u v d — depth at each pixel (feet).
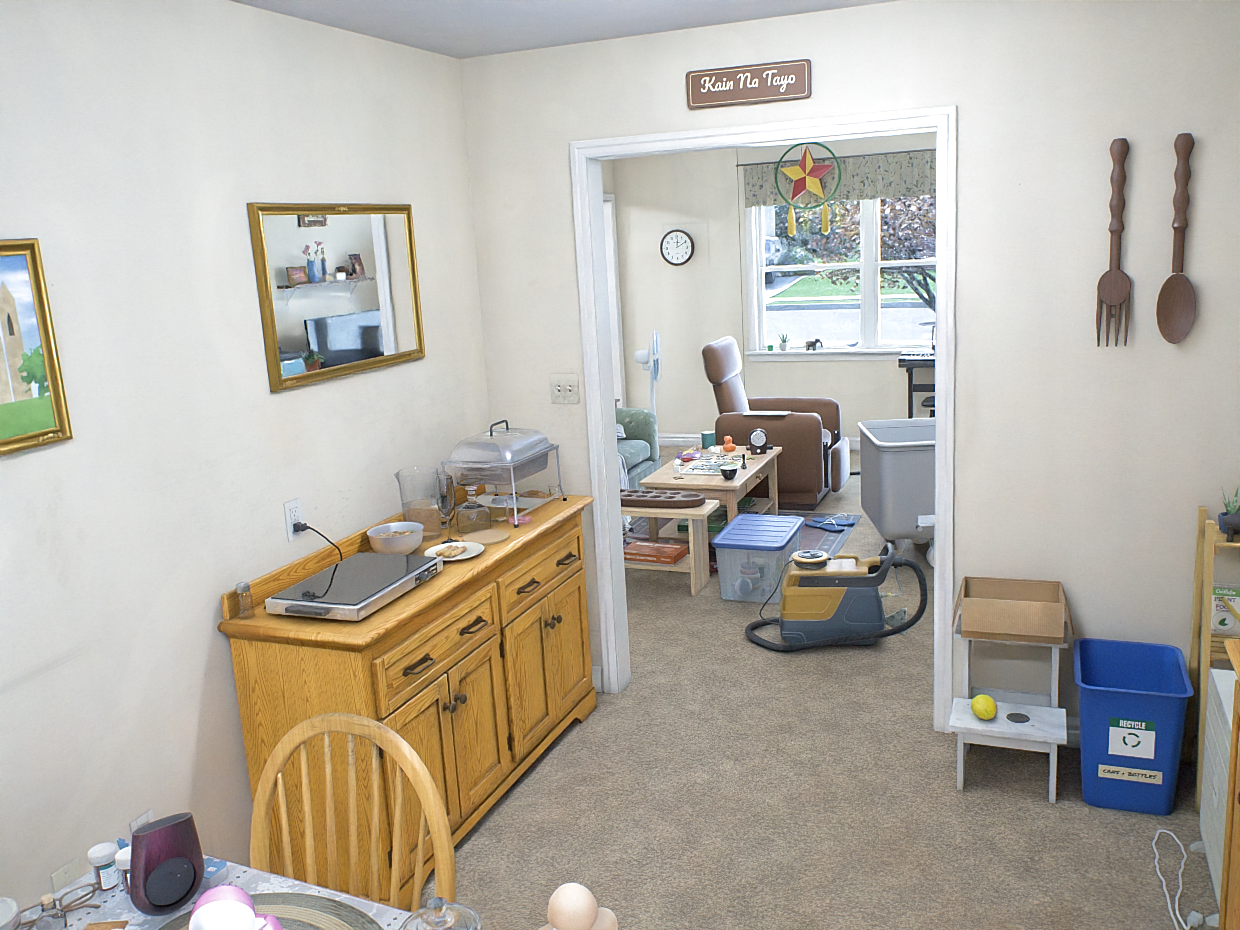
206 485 9.043
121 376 8.185
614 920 4.553
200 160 8.887
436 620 9.758
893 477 17.301
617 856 10.137
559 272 12.813
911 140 25.433
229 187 9.208
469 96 12.760
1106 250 10.562
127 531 8.276
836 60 11.125
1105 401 10.860
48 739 7.662
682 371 28.846
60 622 7.731
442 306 12.483
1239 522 10.022
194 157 8.824
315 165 10.273
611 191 28.287
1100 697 10.184
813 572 14.670
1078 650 11.040
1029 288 10.900
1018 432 11.240
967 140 10.820
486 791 10.659
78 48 7.752
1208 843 9.343
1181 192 10.123
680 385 28.954
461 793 10.197
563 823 10.762
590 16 10.675
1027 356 11.046
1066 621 11.471
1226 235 10.152
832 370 27.318
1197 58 9.935
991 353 11.172
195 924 4.994
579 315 12.835
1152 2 9.973
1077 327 10.810
